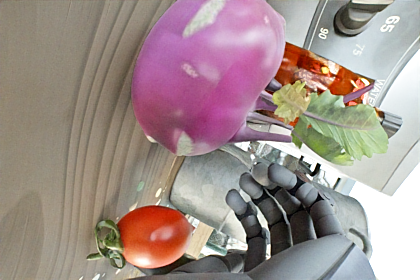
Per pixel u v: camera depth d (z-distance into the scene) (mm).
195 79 58
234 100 66
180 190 258
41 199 70
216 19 53
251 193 136
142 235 122
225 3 54
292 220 107
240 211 138
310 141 93
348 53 211
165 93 62
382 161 213
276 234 113
